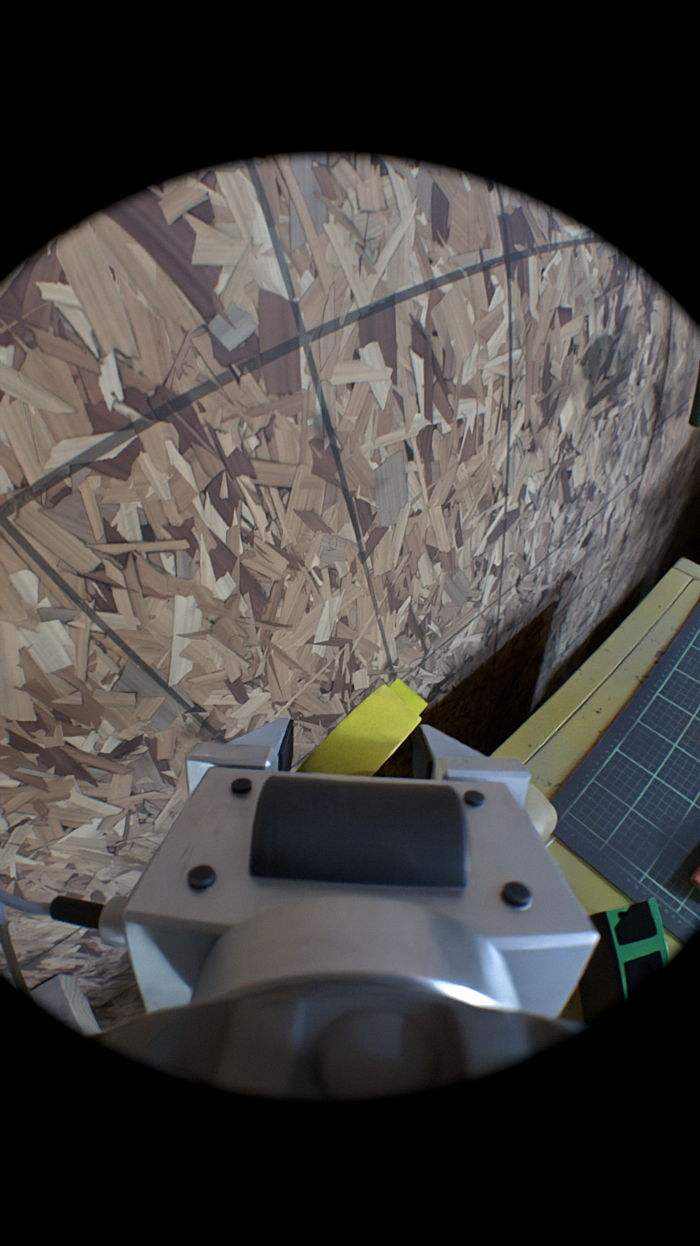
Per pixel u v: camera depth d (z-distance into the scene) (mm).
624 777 438
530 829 102
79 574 242
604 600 939
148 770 366
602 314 388
